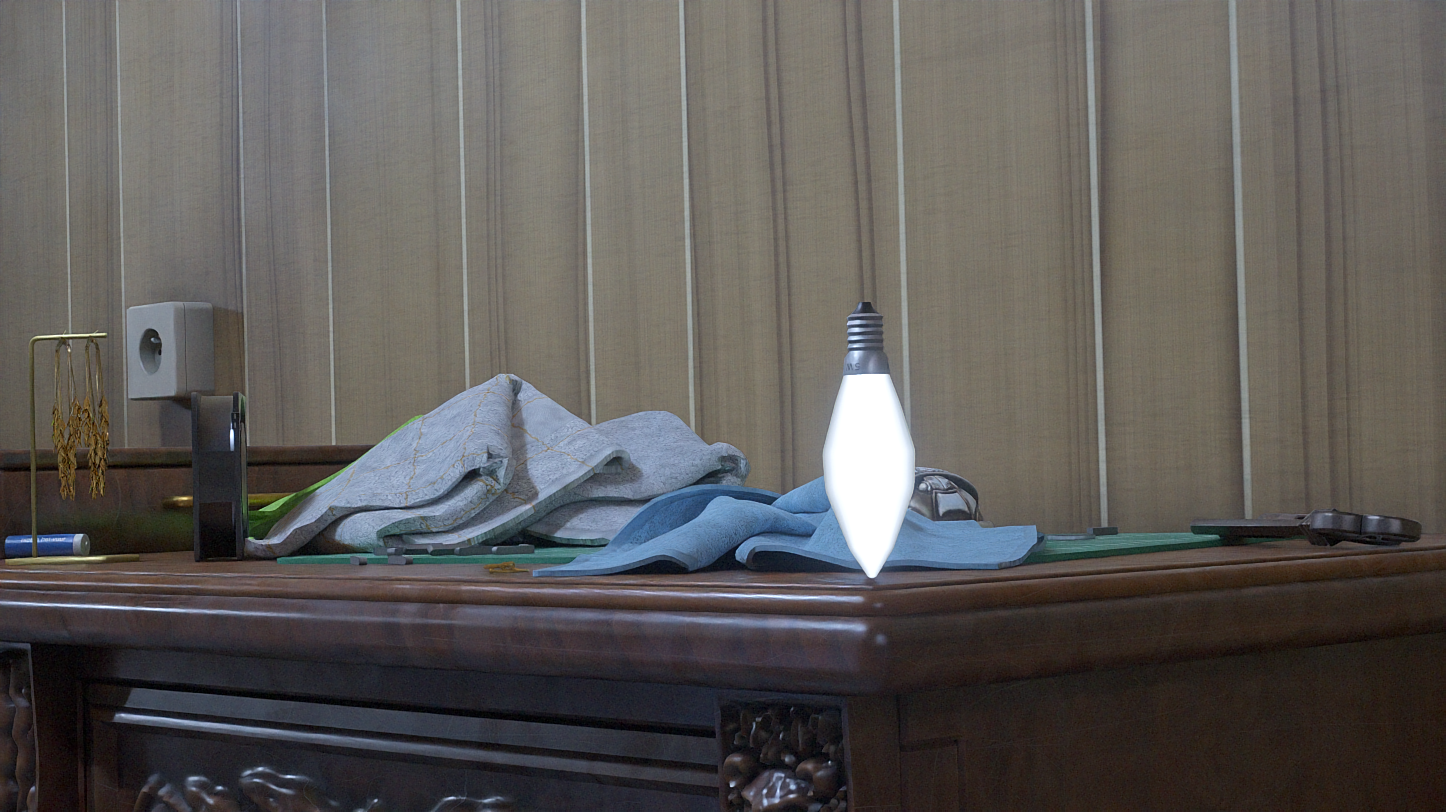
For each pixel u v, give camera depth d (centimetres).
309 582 110.3
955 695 91.5
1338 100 132.5
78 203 232.8
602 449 136.7
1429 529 128.5
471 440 134.6
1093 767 96.8
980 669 87.6
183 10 218.9
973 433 151.4
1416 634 108.0
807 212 161.9
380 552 127.3
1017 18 148.8
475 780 109.6
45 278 237.5
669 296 171.8
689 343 170.3
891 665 84.5
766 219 164.7
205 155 216.3
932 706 90.7
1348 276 132.1
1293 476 134.6
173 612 117.4
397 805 113.9
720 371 168.0
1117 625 92.7
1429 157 128.5
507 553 123.0
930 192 154.0
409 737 111.7
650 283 173.3
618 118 175.7
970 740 92.0
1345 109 132.2
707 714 97.4
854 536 90.9
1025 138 148.4
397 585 105.2
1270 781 104.6
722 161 167.8
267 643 111.5
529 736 105.7
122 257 226.8
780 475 163.8
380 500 134.0
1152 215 141.5
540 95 182.2
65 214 234.6
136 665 129.7
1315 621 101.4
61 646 133.8
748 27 165.9
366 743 114.0
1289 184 134.8
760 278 165.1
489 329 186.7
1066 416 146.1
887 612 85.2
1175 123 140.3
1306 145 134.0
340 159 201.1
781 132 163.7
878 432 90.3
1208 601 96.8
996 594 89.1
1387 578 105.8
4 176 243.6
